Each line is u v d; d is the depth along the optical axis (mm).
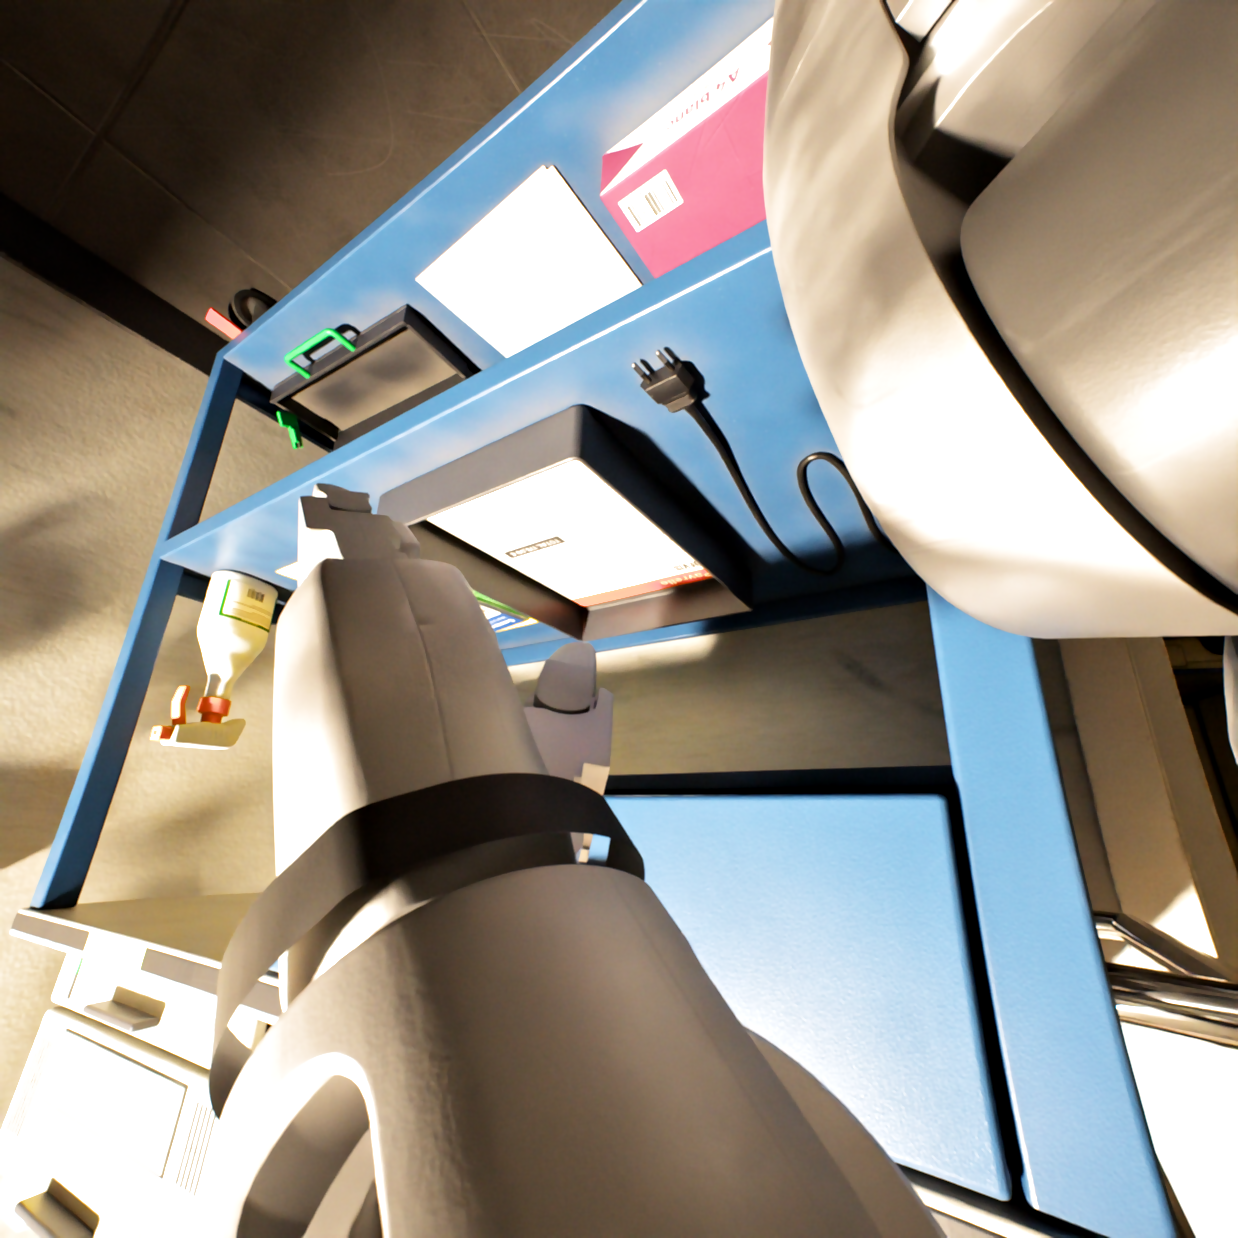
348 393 892
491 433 482
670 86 520
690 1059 53
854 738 713
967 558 108
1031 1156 168
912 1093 179
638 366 397
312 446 1089
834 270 127
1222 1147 476
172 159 723
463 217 635
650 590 750
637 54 501
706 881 233
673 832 246
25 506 751
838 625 764
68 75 658
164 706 838
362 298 737
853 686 731
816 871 212
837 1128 57
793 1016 202
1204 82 75
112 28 618
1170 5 83
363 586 107
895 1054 184
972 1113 171
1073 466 91
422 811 72
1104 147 83
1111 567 92
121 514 829
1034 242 89
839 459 492
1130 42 87
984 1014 240
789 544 634
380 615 100
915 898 193
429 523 618
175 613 865
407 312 738
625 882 74
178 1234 419
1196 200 74
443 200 619
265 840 923
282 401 893
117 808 779
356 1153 51
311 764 81
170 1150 450
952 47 124
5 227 776
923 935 189
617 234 644
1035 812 188
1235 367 73
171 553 726
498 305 732
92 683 776
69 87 668
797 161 152
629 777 285
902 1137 178
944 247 114
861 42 136
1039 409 96
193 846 843
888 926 195
